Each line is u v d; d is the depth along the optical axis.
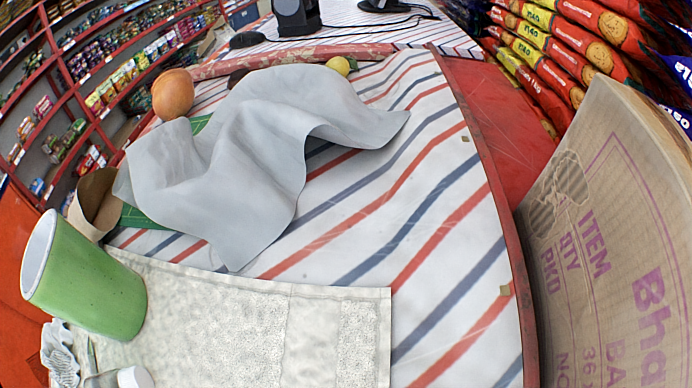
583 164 0.109
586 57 0.208
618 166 0.078
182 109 0.344
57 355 0.089
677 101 0.159
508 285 0.149
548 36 0.291
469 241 0.175
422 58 0.375
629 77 0.145
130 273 0.166
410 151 0.253
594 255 0.095
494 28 0.483
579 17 0.192
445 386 0.118
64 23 0.558
